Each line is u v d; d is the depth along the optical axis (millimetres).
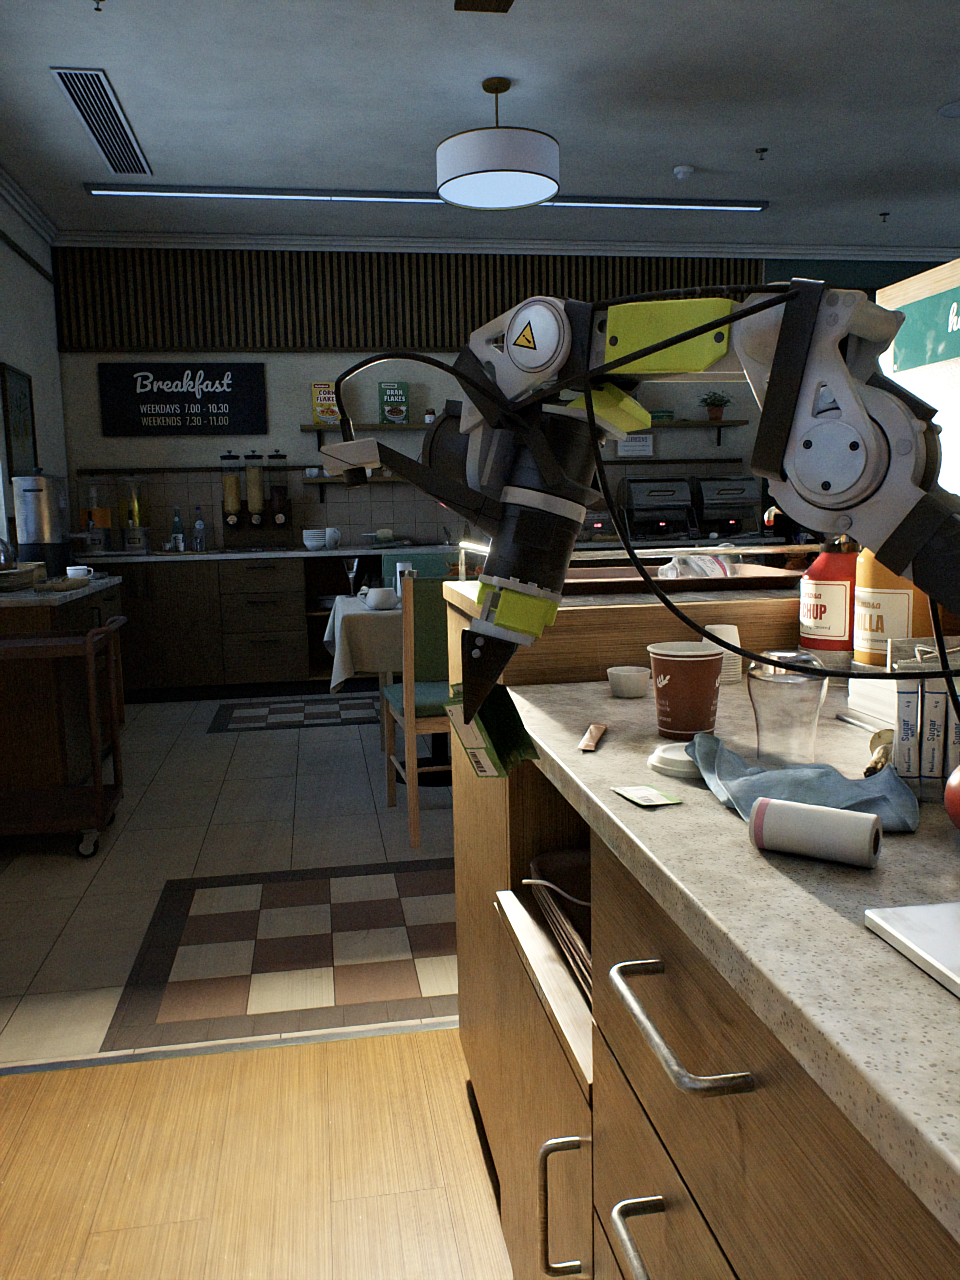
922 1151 373
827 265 7013
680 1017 646
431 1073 2001
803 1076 479
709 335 539
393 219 6070
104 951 2599
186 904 2900
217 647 5991
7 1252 1540
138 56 3839
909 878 621
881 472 493
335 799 3923
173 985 2402
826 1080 444
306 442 6588
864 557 1155
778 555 6497
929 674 543
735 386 7013
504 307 6679
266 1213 1612
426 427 6455
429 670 3309
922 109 4548
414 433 6694
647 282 6801
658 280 6824
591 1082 891
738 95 4342
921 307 1241
